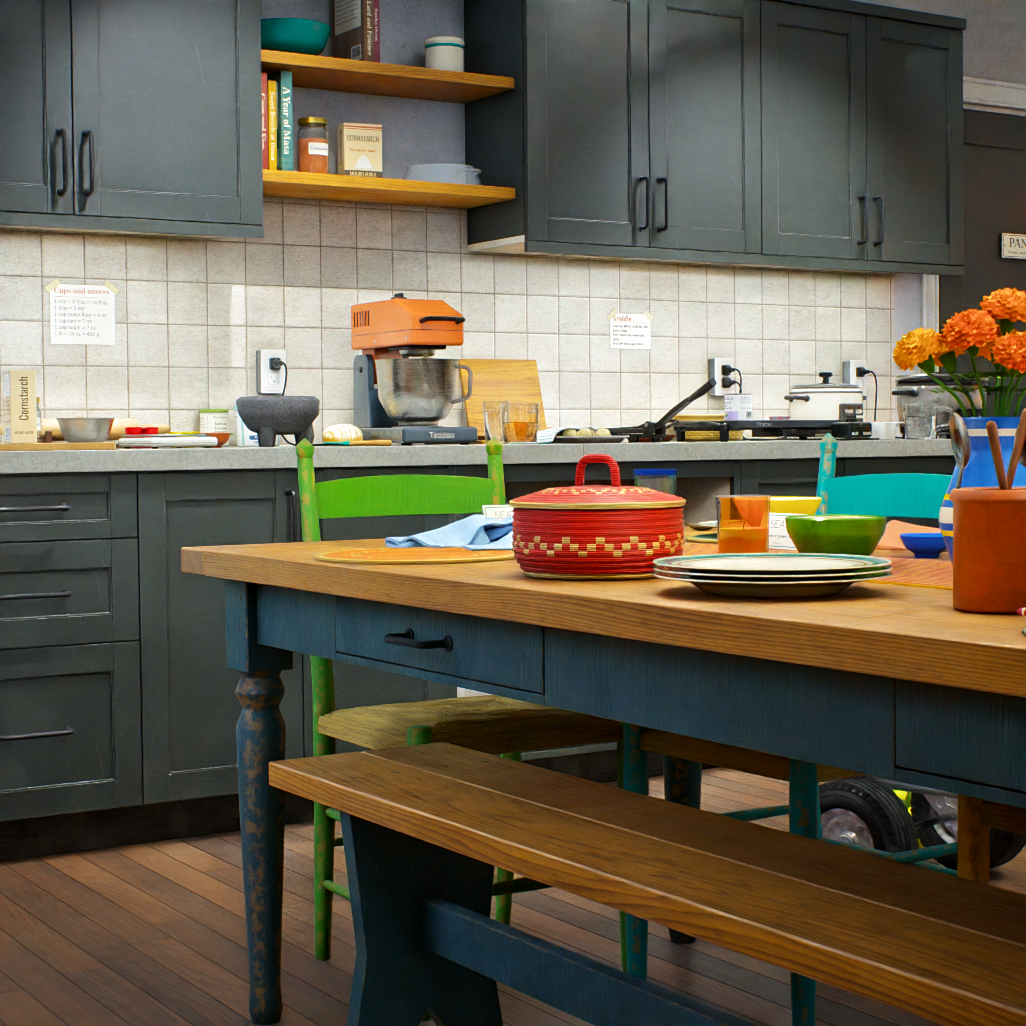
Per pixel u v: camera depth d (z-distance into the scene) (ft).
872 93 18.590
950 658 5.019
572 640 6.934
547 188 16.549
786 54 18.005
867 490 10.371
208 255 15.945
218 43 14.841
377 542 9.898
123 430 15.265
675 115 17.305
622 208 17.011
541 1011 9.700
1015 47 21.200
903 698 5.456
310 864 13.107
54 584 13.208
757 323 19.225
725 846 6.931
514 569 7.796
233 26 14.906
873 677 5.566
